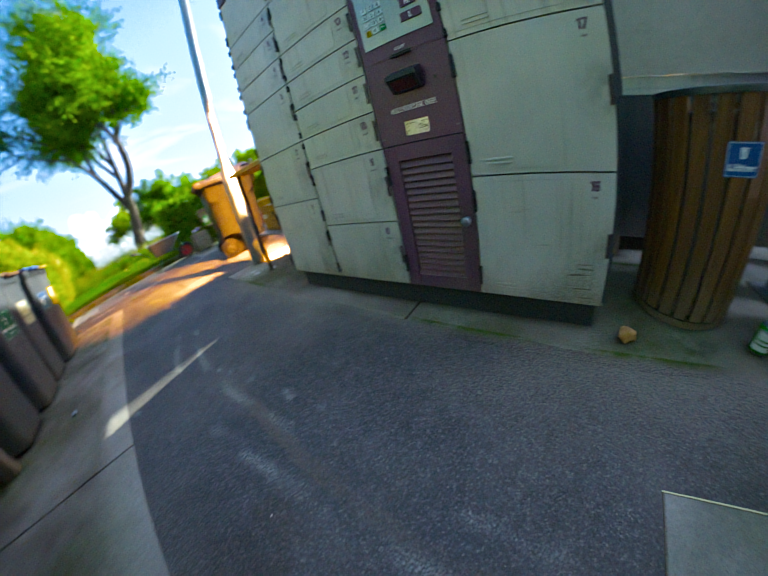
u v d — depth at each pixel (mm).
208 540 422
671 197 553
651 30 588
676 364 527
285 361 1064
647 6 545
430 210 945
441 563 352
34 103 4375
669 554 211
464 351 893
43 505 424
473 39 557
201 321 1631
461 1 506
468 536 388
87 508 449
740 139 318
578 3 363
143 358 1323
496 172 732
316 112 991
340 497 524
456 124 726
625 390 545
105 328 2084
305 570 369
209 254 4033
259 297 1764
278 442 700
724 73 491
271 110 1127
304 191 1279
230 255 3204
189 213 5034
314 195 1250
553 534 336
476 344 907
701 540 199
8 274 976
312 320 1325
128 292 3276
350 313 1304
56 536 348
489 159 721
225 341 1317
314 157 1127
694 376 466
